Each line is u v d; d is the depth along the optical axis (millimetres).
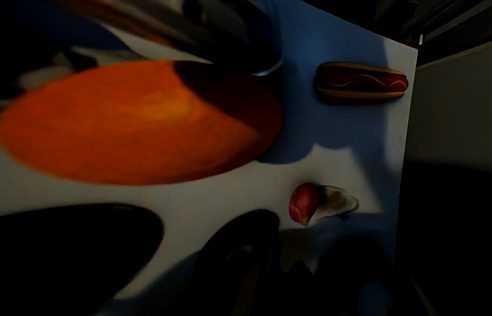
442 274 223
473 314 197
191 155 52
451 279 213
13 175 89
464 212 190
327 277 164
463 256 196
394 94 154
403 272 292
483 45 184
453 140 199
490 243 173
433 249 231
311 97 140
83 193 95
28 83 73
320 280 165
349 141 169
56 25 86
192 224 114
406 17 1106
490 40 179
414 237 262
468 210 186
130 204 101
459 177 193
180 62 60
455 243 203
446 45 216
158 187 104
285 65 125
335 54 146
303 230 156
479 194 176
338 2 976
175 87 51
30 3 84
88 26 88
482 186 173
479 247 182
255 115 65
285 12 121
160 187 104
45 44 78
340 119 159
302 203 119
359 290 159
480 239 180
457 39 203
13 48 84
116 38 91
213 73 60
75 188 94
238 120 59
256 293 104
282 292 96
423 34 288
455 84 200
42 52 79
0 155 87
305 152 145
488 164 168
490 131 167
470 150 182
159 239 109
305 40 130
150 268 110
